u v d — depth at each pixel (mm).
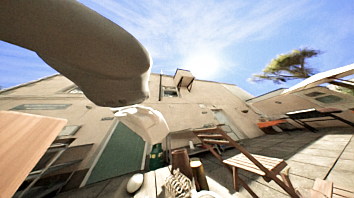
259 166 431
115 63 77
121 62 80
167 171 504
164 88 4341
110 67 77
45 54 54
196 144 2161
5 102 1893
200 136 793
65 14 52
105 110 2361
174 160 413
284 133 2919
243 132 3027
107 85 101
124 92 113
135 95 127
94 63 68
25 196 838
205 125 2636
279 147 1651
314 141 1715
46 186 1104
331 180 713
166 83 5028
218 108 4005
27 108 1895
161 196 312
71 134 1642
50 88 2548
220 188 311
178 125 2544
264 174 435
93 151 1544
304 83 2328
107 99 107
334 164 921
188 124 2677
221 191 296
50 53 54
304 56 3505
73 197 969
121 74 87
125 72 89
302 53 3539
